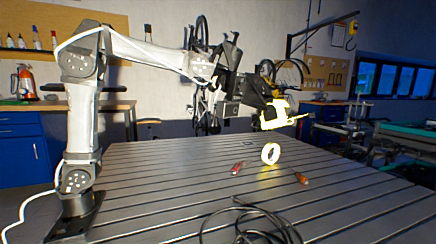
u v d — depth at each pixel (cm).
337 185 64.2
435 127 126.0
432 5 423.4
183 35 239.2
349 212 50.0
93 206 46.6
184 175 68.4
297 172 69.0
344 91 373.0
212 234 41.2
